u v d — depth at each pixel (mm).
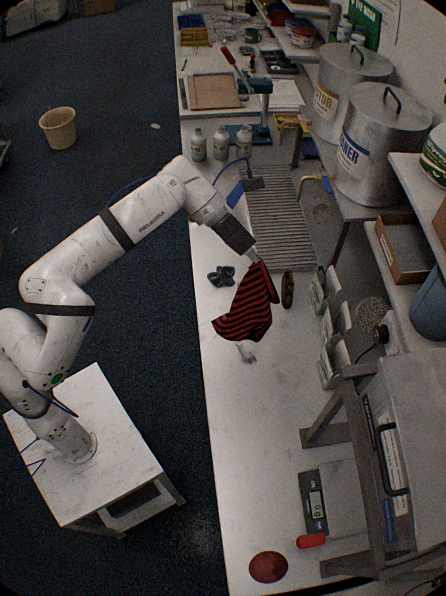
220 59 2291
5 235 2746
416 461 550
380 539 634
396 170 980
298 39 1762
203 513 1895
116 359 2301
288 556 1026
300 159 1814
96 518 1857
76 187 2972
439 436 568
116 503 1618
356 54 1231
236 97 2042
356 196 1253
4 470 1945
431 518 502
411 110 1060
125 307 2468
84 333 717
